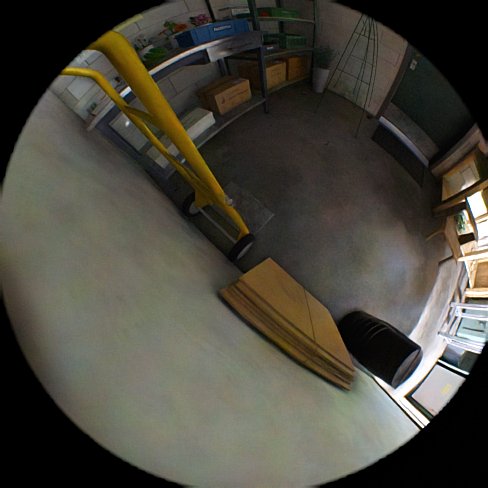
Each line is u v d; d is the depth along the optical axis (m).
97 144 0.411
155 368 0.094
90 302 0.088
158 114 0.121
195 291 0.301
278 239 0.953
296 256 0.925
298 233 0.944
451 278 0.651
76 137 0.222
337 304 0.845
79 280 0.089
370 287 0.829
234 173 1.061
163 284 0.229
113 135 0.430
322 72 0.837
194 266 0.416
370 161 0.957
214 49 0.357
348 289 0.851
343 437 0.072
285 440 0.070
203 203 0.954
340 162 0.984
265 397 0.144
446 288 0.655
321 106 1.100
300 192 0.983
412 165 0.891
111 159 0.479
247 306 0.369
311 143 1.035
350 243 0.893
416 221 0.830
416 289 0.751
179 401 0.077
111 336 0.084
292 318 0.395
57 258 0.071
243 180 1.043
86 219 0.152
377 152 0.961
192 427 0.055
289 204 0.979
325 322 0.570
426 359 0.543
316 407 0.159
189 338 0.171
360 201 0.923
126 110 0.239
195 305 0.256
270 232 0.966
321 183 0.976
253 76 0.894
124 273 0.166
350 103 1.083
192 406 0.079
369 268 0.850
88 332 0.064
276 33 0.532
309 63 0.913
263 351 0.275
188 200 0.853
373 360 0.395
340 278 0.869
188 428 0.052
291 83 1.048
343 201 0.939
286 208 0.977
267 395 0.150
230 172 1.066
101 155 0.384
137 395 0.055
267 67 0.785
